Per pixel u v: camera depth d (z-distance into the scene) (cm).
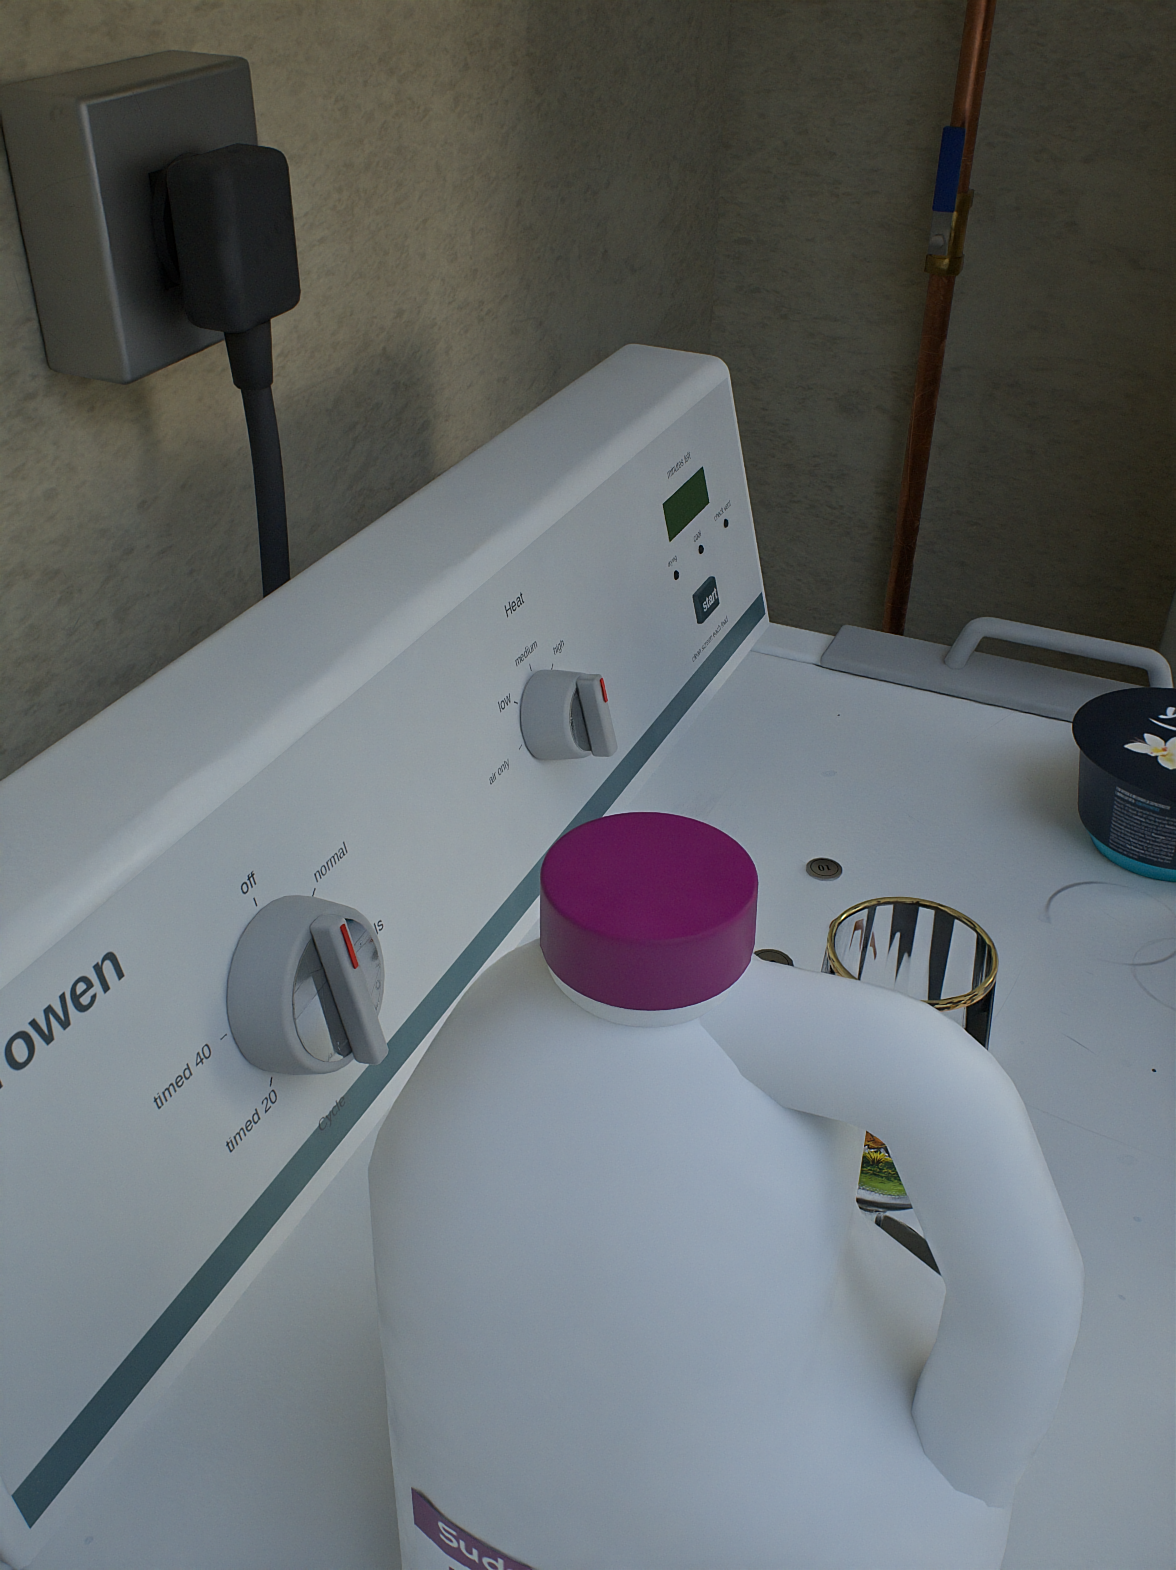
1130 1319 53.5
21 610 70.4
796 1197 29.6
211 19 72.6
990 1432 32.3
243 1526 47.0
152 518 77.2
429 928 63.5
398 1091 62.0
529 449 76.6
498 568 67.3
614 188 117.7
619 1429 30.9
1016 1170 29.2
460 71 93.6
